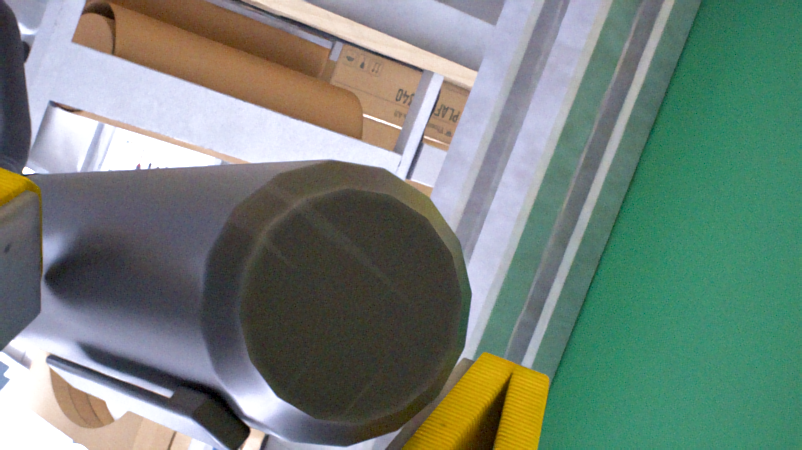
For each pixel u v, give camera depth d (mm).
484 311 392
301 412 97
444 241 100
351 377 98
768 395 373
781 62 388
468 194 404
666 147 405
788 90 386
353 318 98
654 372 394
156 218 110
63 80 2941
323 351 97
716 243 390
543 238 396
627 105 401
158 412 107
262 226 96
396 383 99
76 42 3119
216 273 96
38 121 2924
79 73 2956
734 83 396
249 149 3236
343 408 98
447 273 100
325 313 97
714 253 390
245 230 97
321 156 3352
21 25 9802
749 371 377
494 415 113
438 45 3510
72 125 9297
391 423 100
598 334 407
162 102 3081
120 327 114
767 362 375
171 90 3086
